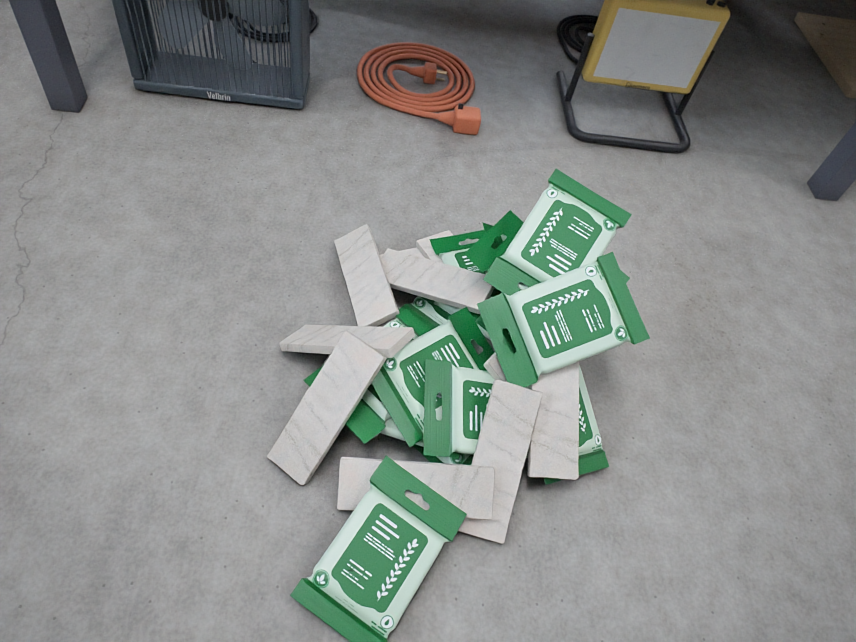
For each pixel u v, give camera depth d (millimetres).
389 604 549
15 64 959
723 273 882
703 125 1101
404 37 1149
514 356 629
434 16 1209
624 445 696
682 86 1022
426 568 566
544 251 648
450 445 615
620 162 1006
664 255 888
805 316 852
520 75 1122
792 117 1155
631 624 582
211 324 721
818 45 1316
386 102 1009
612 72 1004
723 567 626
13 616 523
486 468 599
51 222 782
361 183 898
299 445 618
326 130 959
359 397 606
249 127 940
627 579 607
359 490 604
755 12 1402
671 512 655
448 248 786
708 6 928
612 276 633
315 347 664
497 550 608
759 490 683
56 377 657
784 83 1227
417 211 878
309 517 604
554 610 581
